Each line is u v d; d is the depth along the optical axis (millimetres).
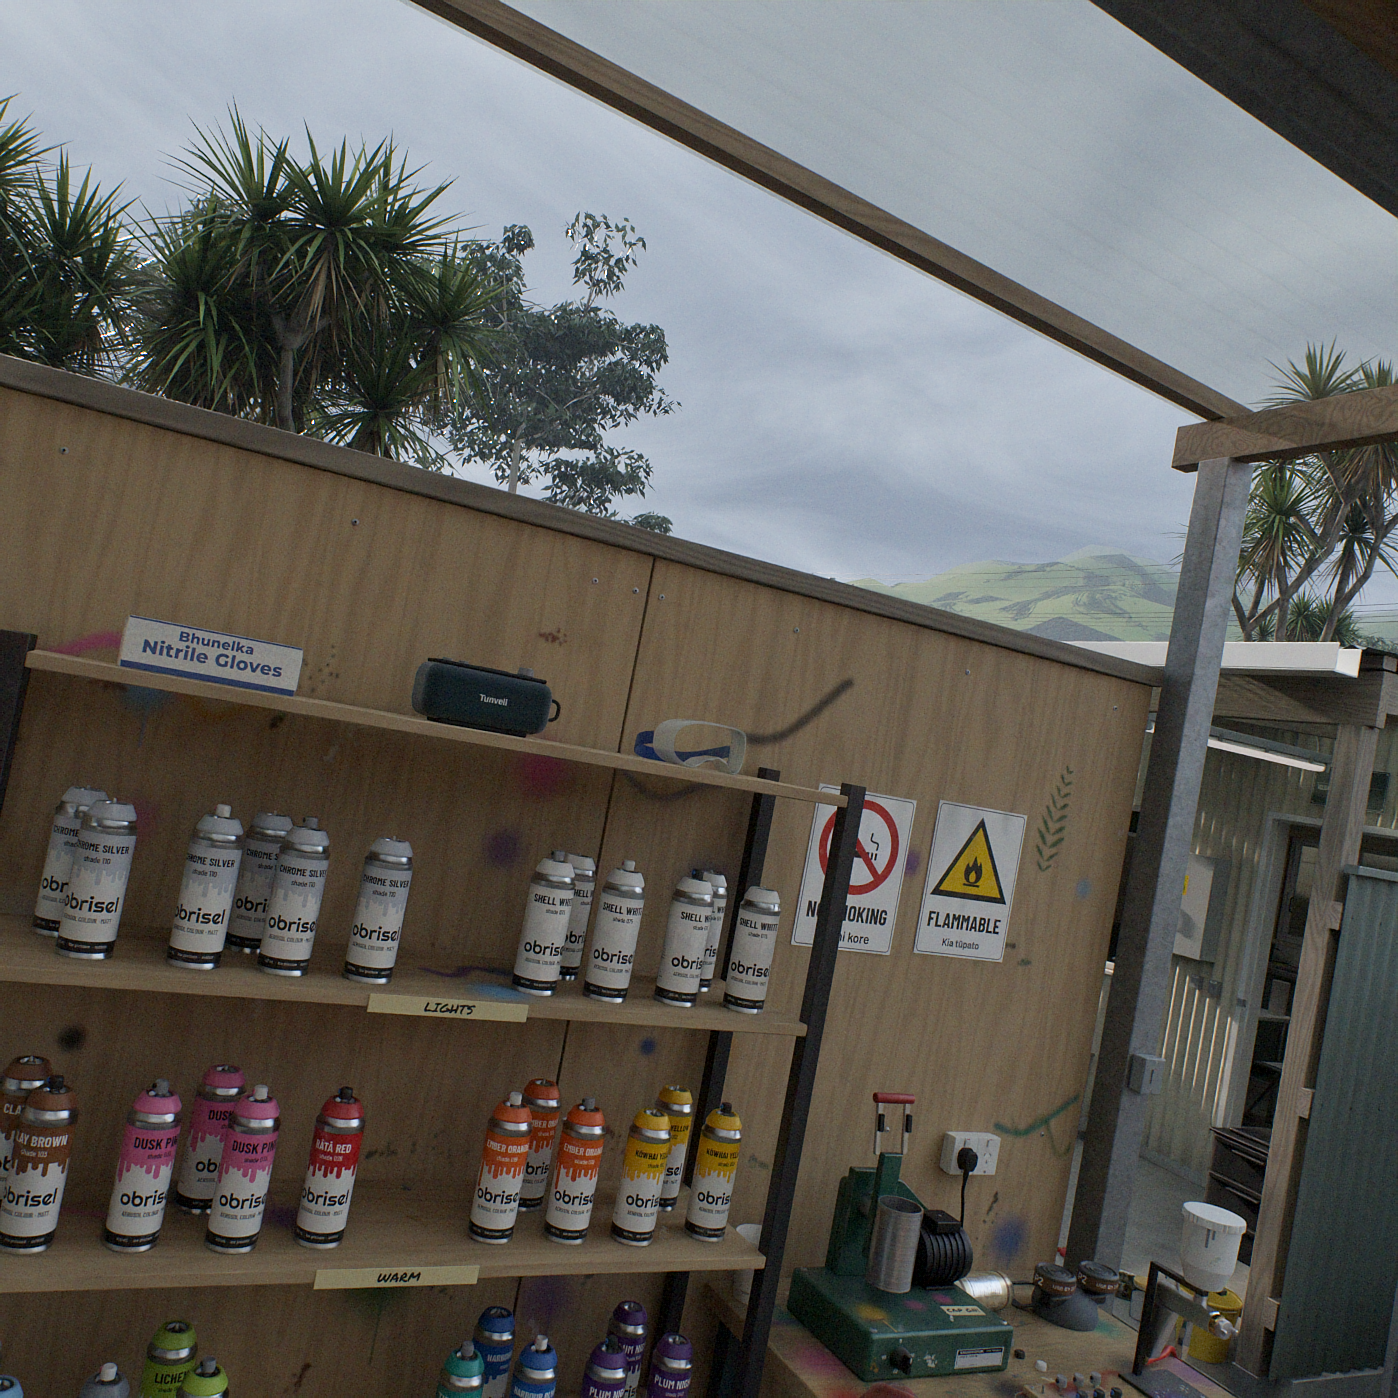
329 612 1842
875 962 2321
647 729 2086
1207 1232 2019
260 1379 1850
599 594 2035
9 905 1671
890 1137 2357
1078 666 2504
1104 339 2462
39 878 1686
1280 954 10440
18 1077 1565
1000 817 2439
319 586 1834
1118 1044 2547
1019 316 2398
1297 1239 4000
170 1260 1526
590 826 2048
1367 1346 4191
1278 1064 8001
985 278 2322
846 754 2270
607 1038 2080
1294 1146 4059
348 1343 1907
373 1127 1909
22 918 1643
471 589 1938
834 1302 2011
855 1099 2316
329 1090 1876
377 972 1638
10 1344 1697
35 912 1581
